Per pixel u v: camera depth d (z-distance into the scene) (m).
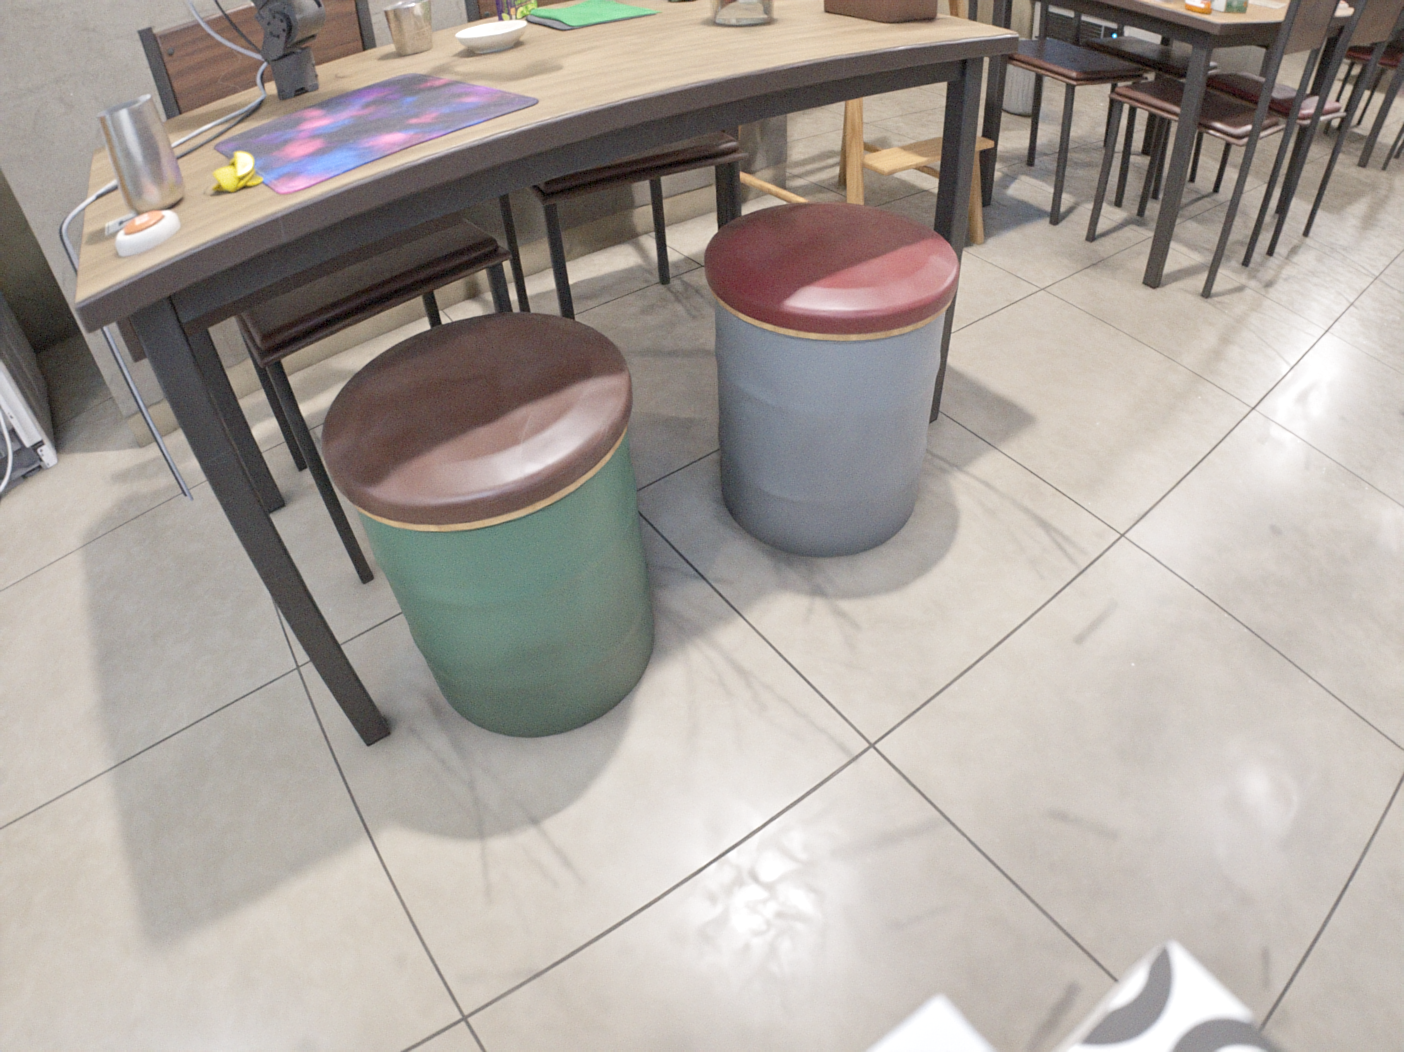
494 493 0.750
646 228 2.138
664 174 1.337
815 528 1.219
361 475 0.769
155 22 1.143
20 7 1.010
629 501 0.942
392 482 0.757
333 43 1.119
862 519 1.213
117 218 0.650
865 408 1.067
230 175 0.639
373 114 0.775
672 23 1.030
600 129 0.734
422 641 0.967
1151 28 1.534
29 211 1.172
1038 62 1.932
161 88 0.973
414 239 0.825
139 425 1.547
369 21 1.134
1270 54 2.956
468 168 0.676
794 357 1.027
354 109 0.806
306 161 0.674
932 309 0.994
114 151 0.576
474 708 1.020
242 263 0.629
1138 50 2.188
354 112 0.794
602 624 0.966
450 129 0.692
